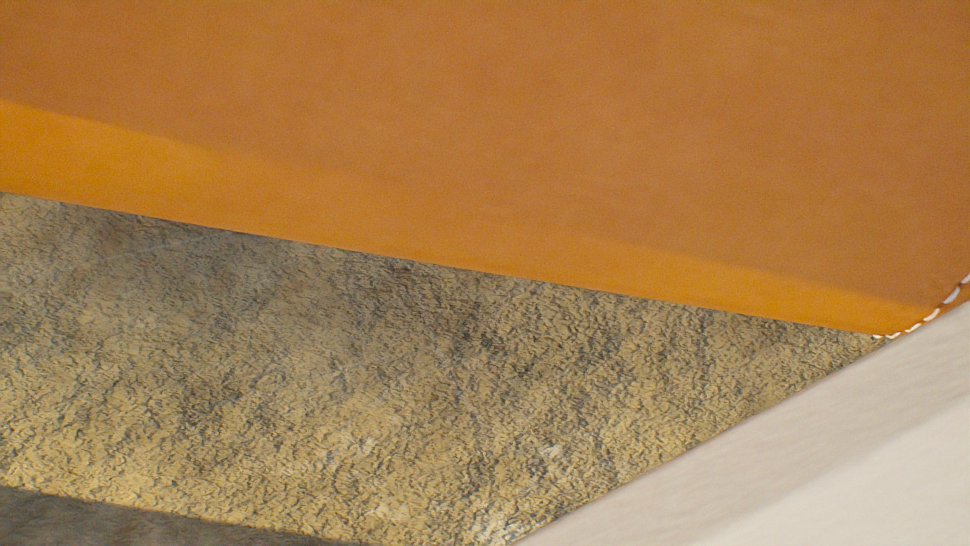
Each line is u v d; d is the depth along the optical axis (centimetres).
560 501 30.7
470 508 30.5
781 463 5.0
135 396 28.3
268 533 30.1
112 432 28.6
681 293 26.7
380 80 23.6
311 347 28.4
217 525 29.8
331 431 29.2
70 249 26.8
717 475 5.2
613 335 29.1
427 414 29.4
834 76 24.6
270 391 28.6
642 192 25.1
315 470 29.6
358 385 28.9
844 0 24.0
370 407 29.1
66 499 29.1
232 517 29.8
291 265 27.6
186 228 27.0
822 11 24.0
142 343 27.8
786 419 5.2
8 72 22.8
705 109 24.5
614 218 25.4
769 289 26.7
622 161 24.8
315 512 30.0
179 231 27.0
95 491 29.1
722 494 5.1
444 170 24.5
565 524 5.4
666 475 5.3
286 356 28.4
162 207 24.7
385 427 29.4
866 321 27.5
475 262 26.0
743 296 26.8
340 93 23.6
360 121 23.9
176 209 24.7
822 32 24.2
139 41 22.8
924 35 24.4
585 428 30.0
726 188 25.3
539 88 24.0
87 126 23.5
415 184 24.6
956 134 25.3
